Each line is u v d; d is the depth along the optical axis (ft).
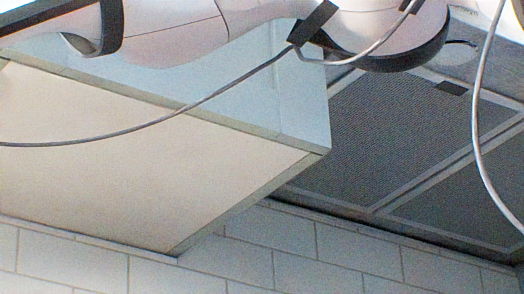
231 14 4.028
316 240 7.015
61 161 5.757
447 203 7.080
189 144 5.684
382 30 4.016
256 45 5.892
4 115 5.466
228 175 5.893
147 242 6.348
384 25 3.999
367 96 6.266
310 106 5.822
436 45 4.157
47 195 5.977
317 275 6.888
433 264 7.379
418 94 6.267
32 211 6.084
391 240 7.307
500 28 5.993
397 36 4.045
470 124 6.484
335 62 3.967
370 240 7.223
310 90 5.877
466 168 6.806
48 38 5.244
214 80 5.601
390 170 6.797
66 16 3.807
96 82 5.308
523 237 7.403
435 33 4.128
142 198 6.025
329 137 5.781
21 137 5.598
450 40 5.961
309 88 5.881
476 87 3.585
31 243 6.083
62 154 5.713
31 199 6.000
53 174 5.838
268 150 5.742
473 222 7.251
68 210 6.087
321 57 6.033
